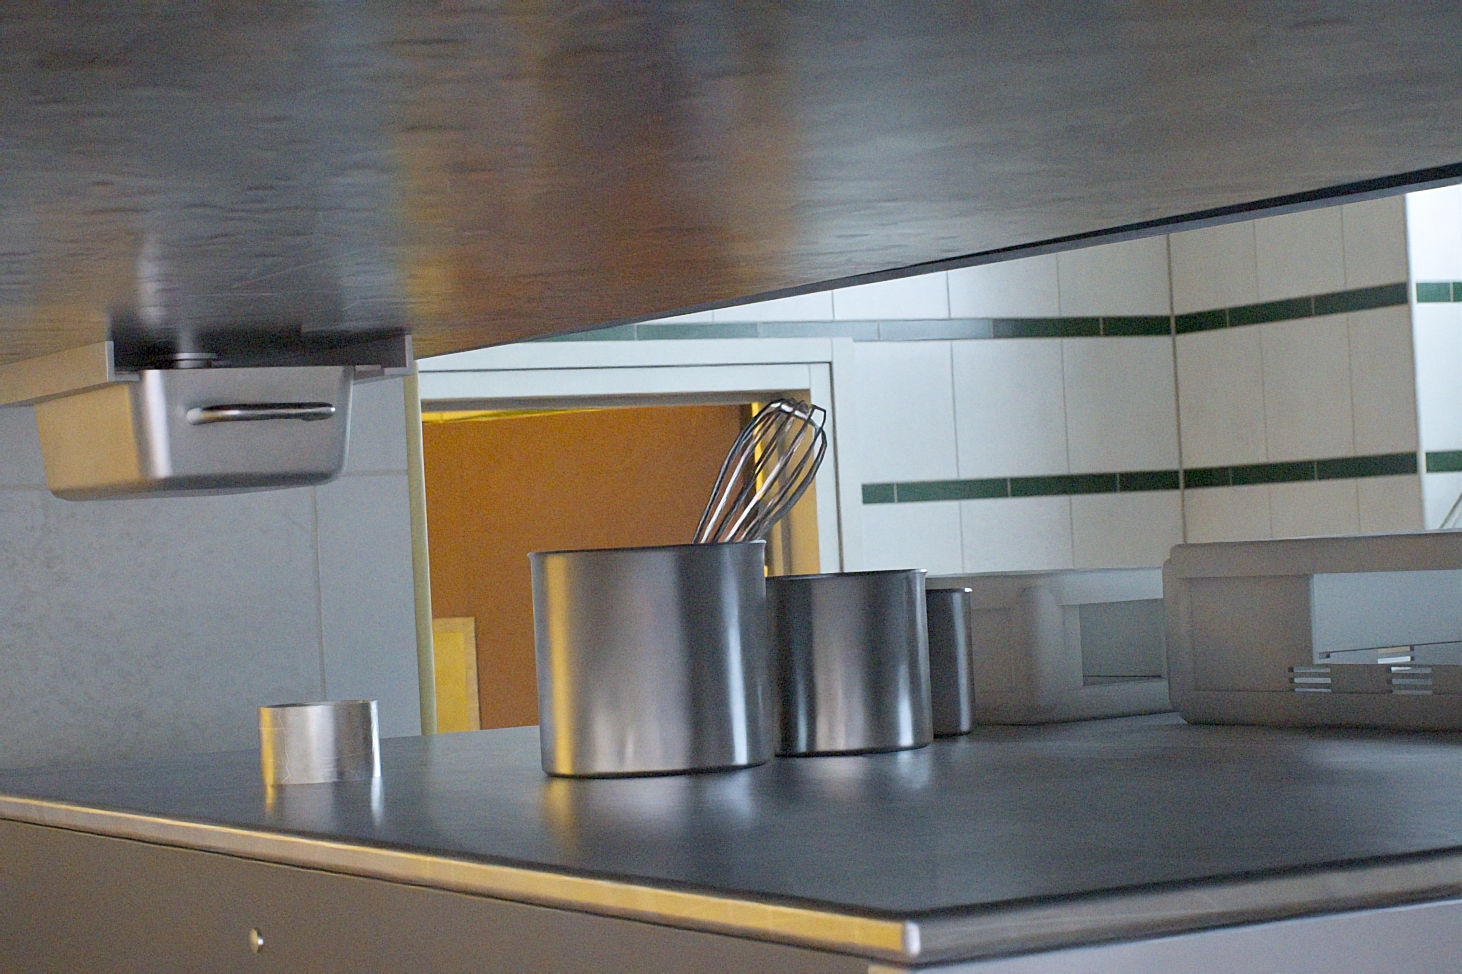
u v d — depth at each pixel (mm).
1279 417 4847
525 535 5048
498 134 642
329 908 1053
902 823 970
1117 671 1518
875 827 962
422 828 1045
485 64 552
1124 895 770
